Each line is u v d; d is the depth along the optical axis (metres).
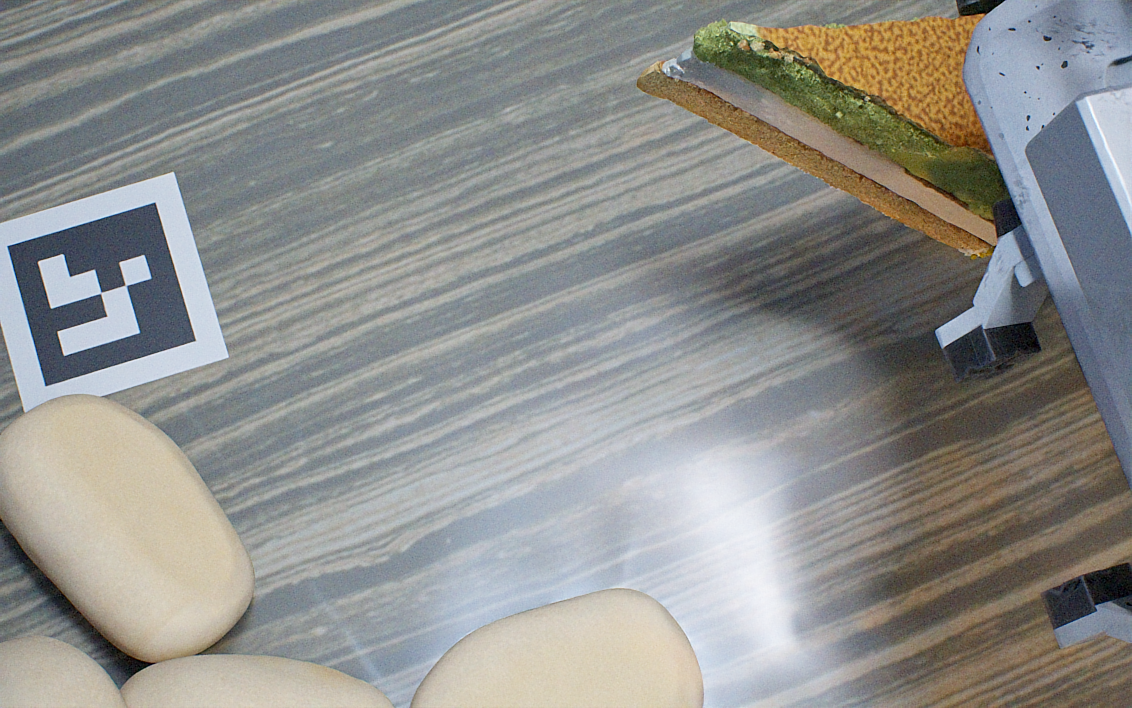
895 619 0.759
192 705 0.688
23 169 0.800
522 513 0.768
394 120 0.807
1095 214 0.425
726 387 0.781
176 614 0.707
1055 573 0.764
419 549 0.764
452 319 0.787
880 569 0.764
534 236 0.795
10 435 0.719
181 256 0.792
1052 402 0.781
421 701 0.705
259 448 0.773
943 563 0.765
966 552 0.766
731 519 0.768
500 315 0.787
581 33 0.817
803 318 0.788
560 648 0.706
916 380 0.782
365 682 0.720
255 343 0.783
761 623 0.758
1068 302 0.525
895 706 0.751
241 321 0.785
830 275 0.793
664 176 0.802
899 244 0.796
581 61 0.814
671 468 0.773
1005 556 0.766
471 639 0.711
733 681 0.753
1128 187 0.417
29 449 0.715
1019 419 0.779
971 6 0.632
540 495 0.770
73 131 0.804
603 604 0.716
